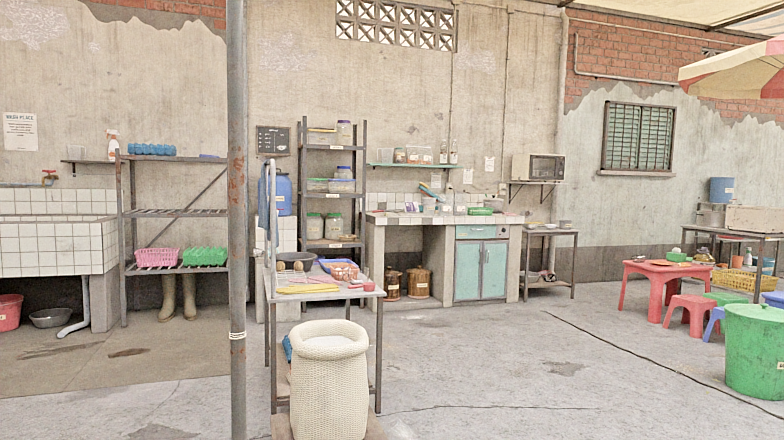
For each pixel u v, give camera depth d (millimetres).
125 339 3084
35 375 2513
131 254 3711
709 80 4009
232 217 1394
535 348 3106
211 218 3871
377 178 4286
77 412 2148
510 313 3912
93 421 2074
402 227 4414
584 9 4771
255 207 3973
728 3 4575
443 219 3911
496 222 4068
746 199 5824
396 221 3781
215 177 3847
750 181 5812
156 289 3796
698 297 3571
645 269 3820
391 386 2490
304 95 4002
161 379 2500
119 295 3514
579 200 5025
